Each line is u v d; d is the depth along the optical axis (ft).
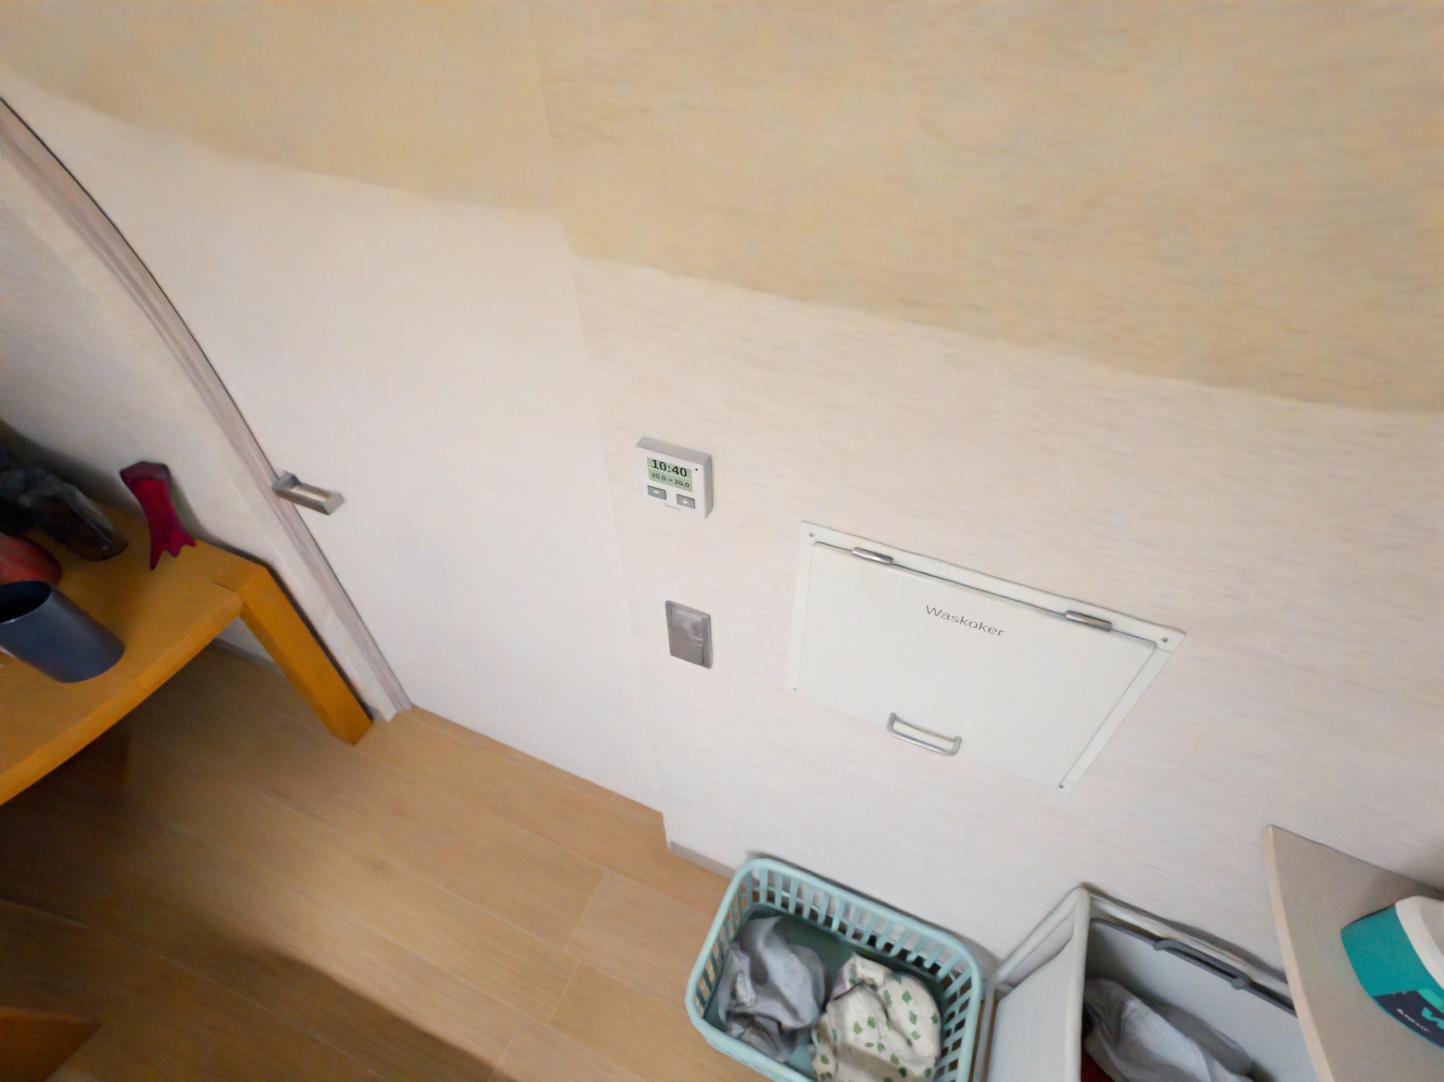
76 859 7.085
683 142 2.324
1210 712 3.033
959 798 4.273
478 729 7.721
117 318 4.513
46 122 3.956
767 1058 5.028
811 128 2.141
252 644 8.104
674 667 4.608
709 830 6.237
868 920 6.146
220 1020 6.168
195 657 8.530
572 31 2.232
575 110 2.398
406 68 2.849
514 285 3.369
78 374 5.213
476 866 6.894
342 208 3.483
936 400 2.575
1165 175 1.875
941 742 3.849
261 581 6.080
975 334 2.358
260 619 6.179
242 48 3.124
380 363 4.172
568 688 6.112
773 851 5.970
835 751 4.491
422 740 7.775
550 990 6.194
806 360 2.681
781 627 3.856
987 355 2.389
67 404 5.632
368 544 5.811
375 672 7.467
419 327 3.830
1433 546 2.261
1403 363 1.976
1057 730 3.403
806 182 2.252
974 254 2.193
